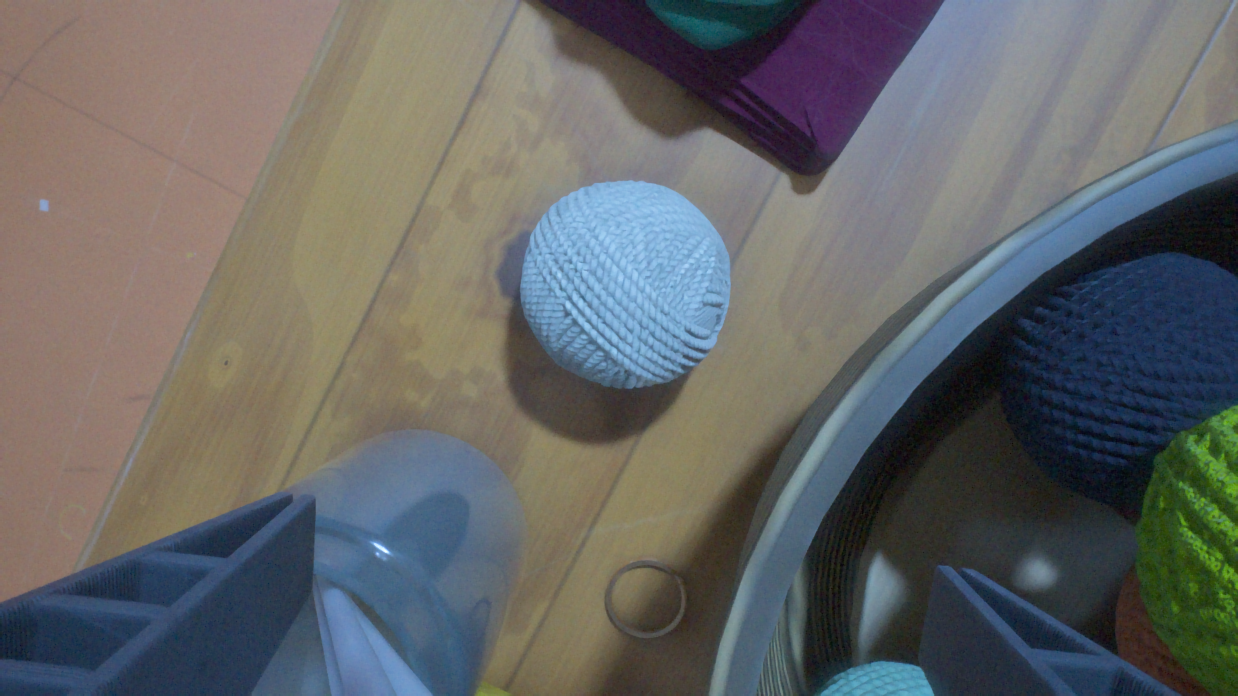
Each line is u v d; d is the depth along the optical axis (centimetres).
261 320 34.4
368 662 11.0
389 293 34.1
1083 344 19.8
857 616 29.3
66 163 111.3
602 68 33.1
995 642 8.7
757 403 33.8
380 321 34.2
